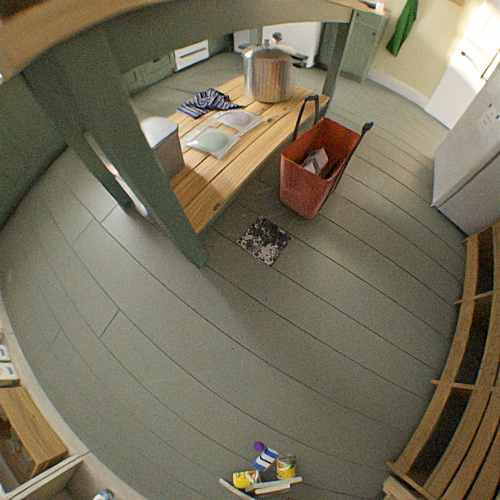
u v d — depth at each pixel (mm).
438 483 218
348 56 1469
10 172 816
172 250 906
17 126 689
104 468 445
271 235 925
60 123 450
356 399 660
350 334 772
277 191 1041
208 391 680
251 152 828
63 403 572
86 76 147
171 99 1450
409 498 275
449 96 1267
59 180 1108
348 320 795
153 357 721
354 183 1083
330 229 961
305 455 566
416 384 661
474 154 643
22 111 664
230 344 757
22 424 306
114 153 263
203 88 1516
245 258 898
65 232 937
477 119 628
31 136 850
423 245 939
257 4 250
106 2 76
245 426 626
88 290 815
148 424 602
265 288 848
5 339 560
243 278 863
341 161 924
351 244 932
